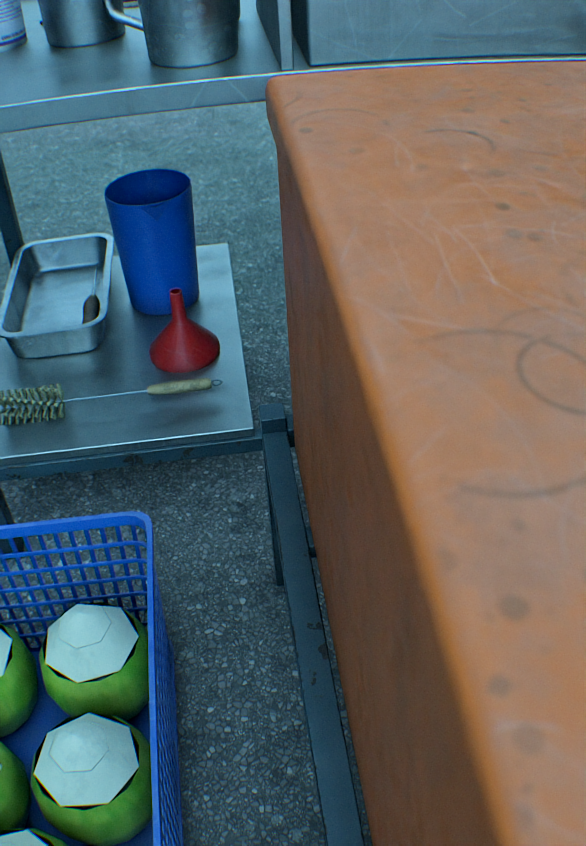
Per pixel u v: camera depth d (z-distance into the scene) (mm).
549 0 790
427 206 499
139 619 1097
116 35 947
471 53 822
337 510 593
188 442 1157
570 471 324
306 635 777
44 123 807
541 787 227
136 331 1348
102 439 1152
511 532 302
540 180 524
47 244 1483
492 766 236
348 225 484
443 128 596
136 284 1345
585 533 299
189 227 1307
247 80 806
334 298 442
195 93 809
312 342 626
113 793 829
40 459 1144
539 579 285
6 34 943
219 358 1280
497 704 249
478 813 241
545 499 313
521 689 252
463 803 283
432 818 347
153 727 762
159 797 713
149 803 868
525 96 648
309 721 708
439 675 280
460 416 352
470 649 266
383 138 585
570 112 619
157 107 813
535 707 247
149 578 900
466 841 283
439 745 317
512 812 224
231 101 819
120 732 873
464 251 456
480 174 533
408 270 443
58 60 897
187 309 1390
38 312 1403
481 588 283
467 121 606
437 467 329
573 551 293
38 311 1405
